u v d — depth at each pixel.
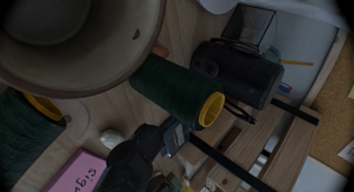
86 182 0.217
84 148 0.203
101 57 0.099
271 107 0.446
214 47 0.266
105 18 0.116
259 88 0.215
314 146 0.512
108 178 0.101
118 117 0.223
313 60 0.384
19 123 0.094
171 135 0.313
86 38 0.120
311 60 0.388
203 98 0.140
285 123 0.565
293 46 0.402
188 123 0.154
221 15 0.291
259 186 0.313
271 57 0.369
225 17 0.303
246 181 0.324
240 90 0.234
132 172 0.107
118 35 0.104
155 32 0.088
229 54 0.246
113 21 0.110
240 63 0.232
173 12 0.210
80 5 0.125
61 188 0.189
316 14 0.167
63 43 0.124
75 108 0.172
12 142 0.093
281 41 0.417
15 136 0.094
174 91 0.155
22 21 0.101
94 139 0.209
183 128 0.337
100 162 0.221
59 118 0.122
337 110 0.392
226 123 0.431
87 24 0.130
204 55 0.264
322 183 0.581
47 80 0.068
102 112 0.200
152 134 0.126
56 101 0.153
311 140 0.363
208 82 0.150
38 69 0.075
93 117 0.194
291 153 0.352
